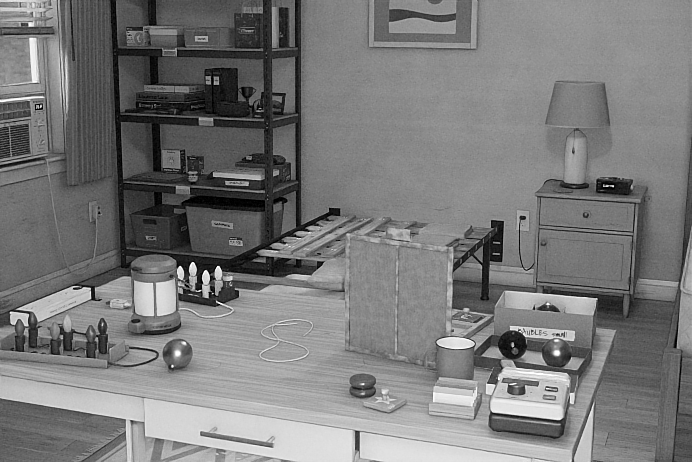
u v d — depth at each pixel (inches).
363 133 229.29
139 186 231.05
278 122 220.81
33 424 146.09
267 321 98.23
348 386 81.10
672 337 141.25
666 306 208.59
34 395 87.34
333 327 96.50
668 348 132.83
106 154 223.59
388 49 223.45
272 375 83.46
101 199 229.89
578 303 95.77
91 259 227.63
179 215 234.80
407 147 226.27
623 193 197.96
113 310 101.50
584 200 197.91
